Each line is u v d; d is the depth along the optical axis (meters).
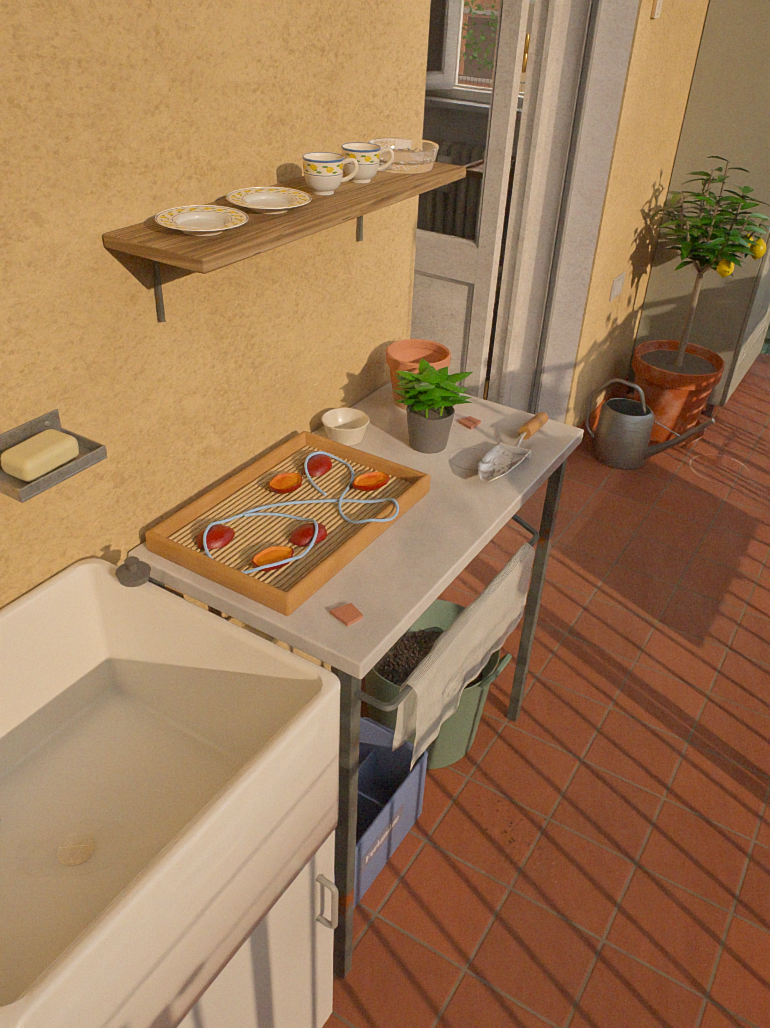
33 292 1.001
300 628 1.159
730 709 2.186
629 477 3.133
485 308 2.950
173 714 1.269
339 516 1.365
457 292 2.988
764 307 3.588
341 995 1.554
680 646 2.377
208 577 1.235
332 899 1.198
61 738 1.244
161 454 1.286
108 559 1.262
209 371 1.318
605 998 1.569
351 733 1.208
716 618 2.484
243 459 1.471
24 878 1.059
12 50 0.884
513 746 2.055
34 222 0.972
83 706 1.287
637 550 2.752
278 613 1.183
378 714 1.943
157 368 1.219
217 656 1.129
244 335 1.362
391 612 1.195
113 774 1.195
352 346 1.656
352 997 1.552
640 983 1.594
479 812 1.895
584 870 1.786
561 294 2.890
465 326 3.038
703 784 1.984
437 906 1.706
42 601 1.144
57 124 0.956
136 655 1.246
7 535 1.087
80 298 1.062
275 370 1.465
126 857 1.089
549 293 2.912
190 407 1.308
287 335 1.461
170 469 1.315
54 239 1.002
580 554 2.721
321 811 1.095
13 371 1.014
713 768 2.024
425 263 2.996
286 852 1.041
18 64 0.895
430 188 1.373
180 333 1.235
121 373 1.163
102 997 0.784
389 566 1.282
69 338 1.068
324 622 1.171
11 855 1.085
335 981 1.575
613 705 2.181
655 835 1.864
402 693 1.169
